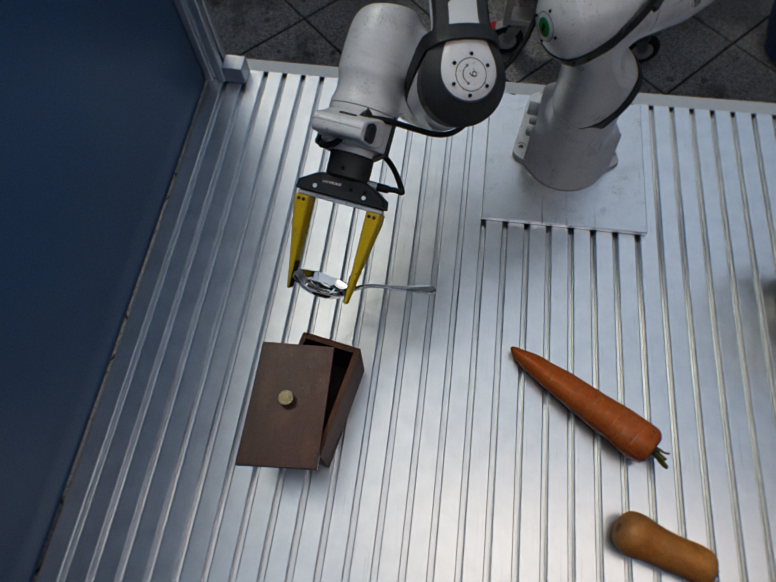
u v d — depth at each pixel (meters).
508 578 0.789
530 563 0.797
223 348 0.927
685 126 1.106
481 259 1.005
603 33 0.719
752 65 2.263
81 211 0.806
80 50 0.770
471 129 1.122
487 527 0.827
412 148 1.089
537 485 0.839
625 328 0.938
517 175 1.050
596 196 1.031
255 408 0.774
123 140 0.891
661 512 0.823
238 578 0.791
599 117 0.889
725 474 0.844
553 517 0.821
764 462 0.851
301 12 2.400
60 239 0.768
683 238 1.012
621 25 0.719
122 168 0.896
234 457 0.869
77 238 0.804
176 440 0.868
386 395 0.894
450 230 1.015
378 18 0.696
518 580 0.789
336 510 0.826
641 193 1.032
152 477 0.848
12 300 0.694
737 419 0.877
